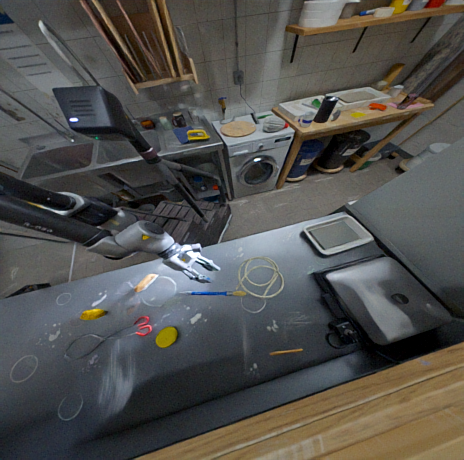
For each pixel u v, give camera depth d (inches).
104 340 18.19
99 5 22.44
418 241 18.47
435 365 5.30
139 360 17.22
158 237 12.28
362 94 46.27
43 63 28.74
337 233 22.87
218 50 33.22
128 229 11.46
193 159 61.09
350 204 25.63
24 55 27.34
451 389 4.50
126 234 11.32
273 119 37.68
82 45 27.96
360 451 4.17
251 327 18.21
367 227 24.34
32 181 33.74
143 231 11.35
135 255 59.31
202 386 15.84
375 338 14.38
